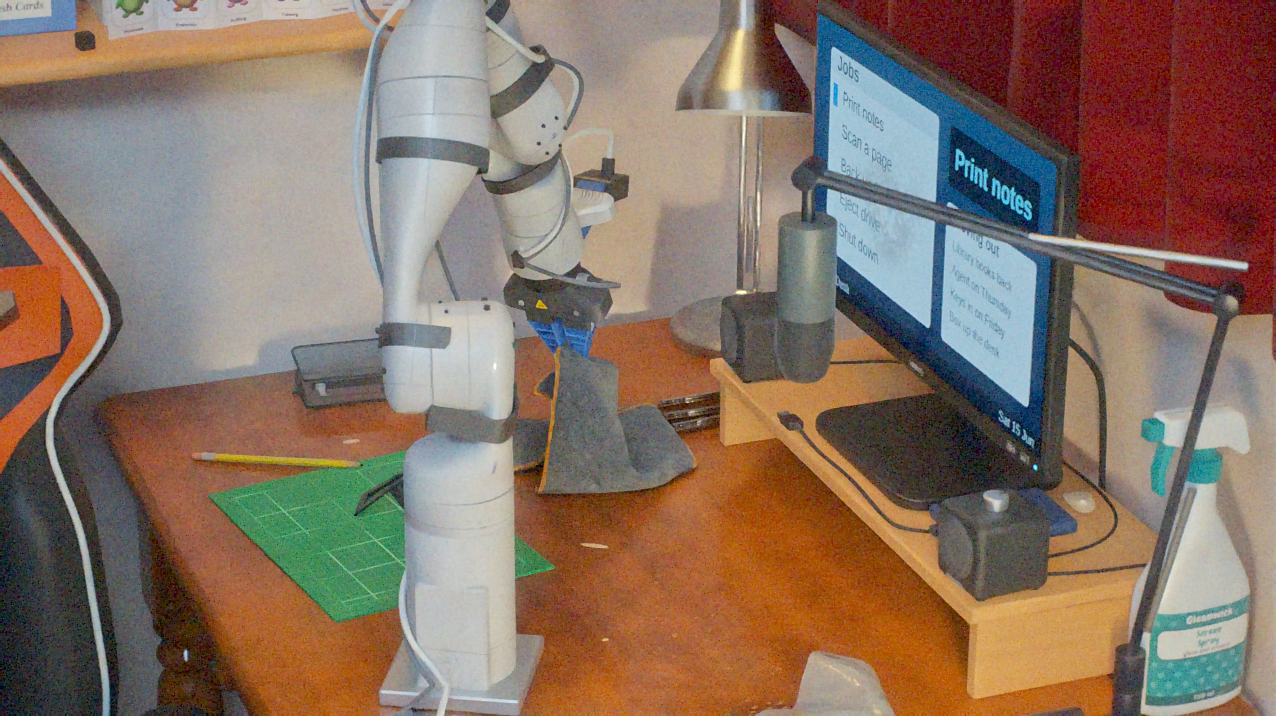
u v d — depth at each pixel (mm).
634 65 3273
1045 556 2520
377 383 3118
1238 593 2495
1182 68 2409
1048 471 2531
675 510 2886
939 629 2661
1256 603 2600
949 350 2671
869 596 2720
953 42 2820
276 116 3150
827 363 2449
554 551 2805
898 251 2744
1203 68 2389
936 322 2688
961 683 2570
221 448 3020
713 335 3246
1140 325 2727
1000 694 2552
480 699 2517
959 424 2796
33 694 2719
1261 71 2375
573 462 2894
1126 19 2524
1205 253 2445
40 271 2709
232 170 3155
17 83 2835
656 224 3354
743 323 2916
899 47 2705
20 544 2690
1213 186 2420
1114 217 2599
